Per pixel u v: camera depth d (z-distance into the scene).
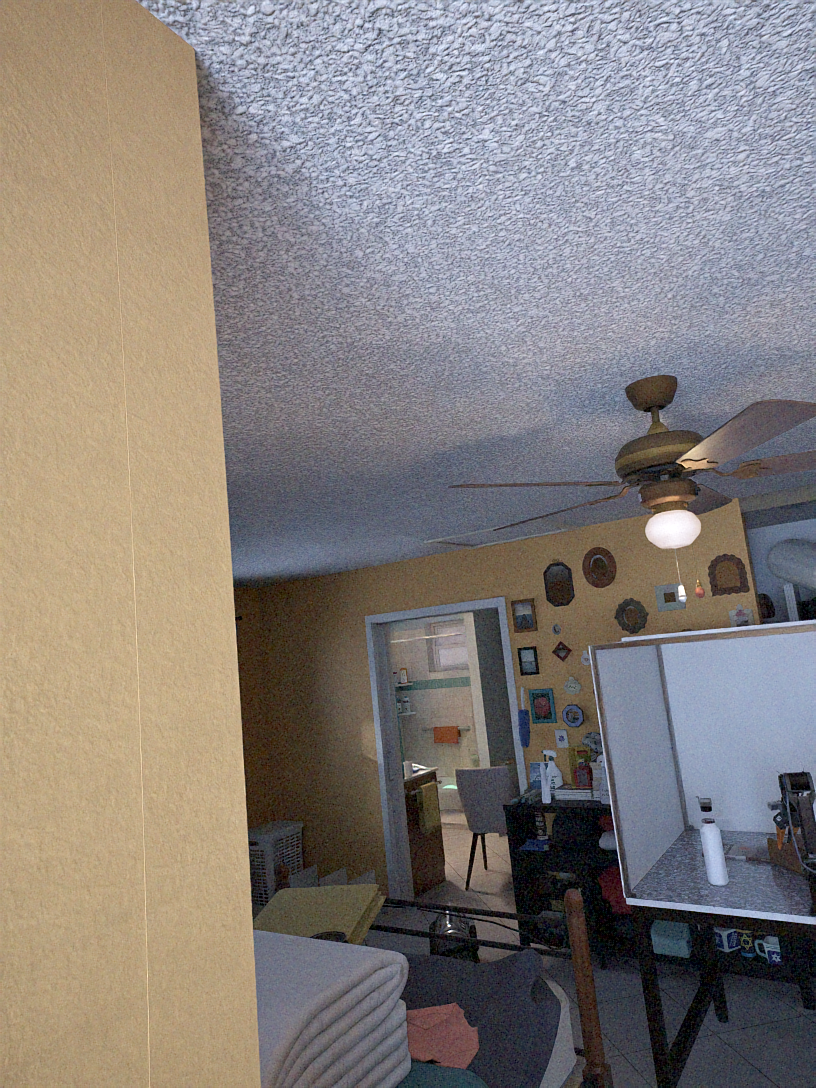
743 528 4.187
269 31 0.827
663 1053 2.678
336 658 5.745
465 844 6.884
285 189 1.092
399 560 5.433
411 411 2.129
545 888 4.319
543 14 0.843
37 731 0.564
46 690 0.574
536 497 3.589
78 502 0.623
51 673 0.580
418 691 8.719
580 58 0.910
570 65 0.919
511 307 1.541
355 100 0.937
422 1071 2.059
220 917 0.673
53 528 0.601
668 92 0.983
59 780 0.572
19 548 0.575
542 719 4.751
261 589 6.249
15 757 0.548
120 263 0.701
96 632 0.617
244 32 0.826
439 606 5.239
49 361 0.623
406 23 0.835
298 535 3.961
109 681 0.619
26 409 0.599
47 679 0.576
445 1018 2.354
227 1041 0.660
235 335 1.541
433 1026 2.318
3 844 0.532
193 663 0.693
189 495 0.722
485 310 1.542
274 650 6.117
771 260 1.466
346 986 1.895
